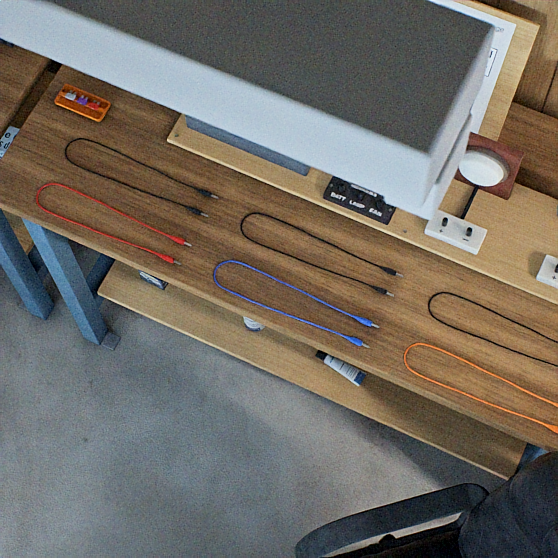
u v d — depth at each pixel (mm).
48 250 2588
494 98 2228
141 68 488
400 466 2989
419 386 2153
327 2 475
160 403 3074
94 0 479
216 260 2265
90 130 2387
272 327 2231
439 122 452
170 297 2932
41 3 480
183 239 2277
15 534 2949
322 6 474
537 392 2142
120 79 506
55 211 2316
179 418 3056
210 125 2318
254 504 2962
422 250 2261
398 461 2995
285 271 2251
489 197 2288
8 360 3133
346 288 2234
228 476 2992
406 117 453
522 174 2319
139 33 472
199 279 2250
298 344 2873
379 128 451
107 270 2988
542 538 1970
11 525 2958
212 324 2900
